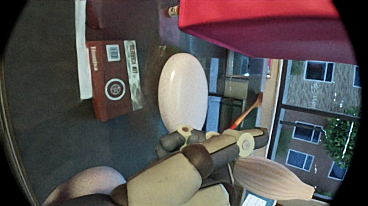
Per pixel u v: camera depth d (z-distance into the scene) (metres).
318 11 0.086
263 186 0.325
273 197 0.316
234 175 0.384
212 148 0.080
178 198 0.063
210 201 0.068
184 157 0.075
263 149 2.205
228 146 0.083
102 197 0.063
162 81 0.143
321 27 0.102
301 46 0.176
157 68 0.150
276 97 1.954
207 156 0.076
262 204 1.945
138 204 0.059
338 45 0.127
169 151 0.105
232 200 0.075
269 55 0.281
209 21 0.139
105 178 0.107
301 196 0.293
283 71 1.927
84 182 0.098
